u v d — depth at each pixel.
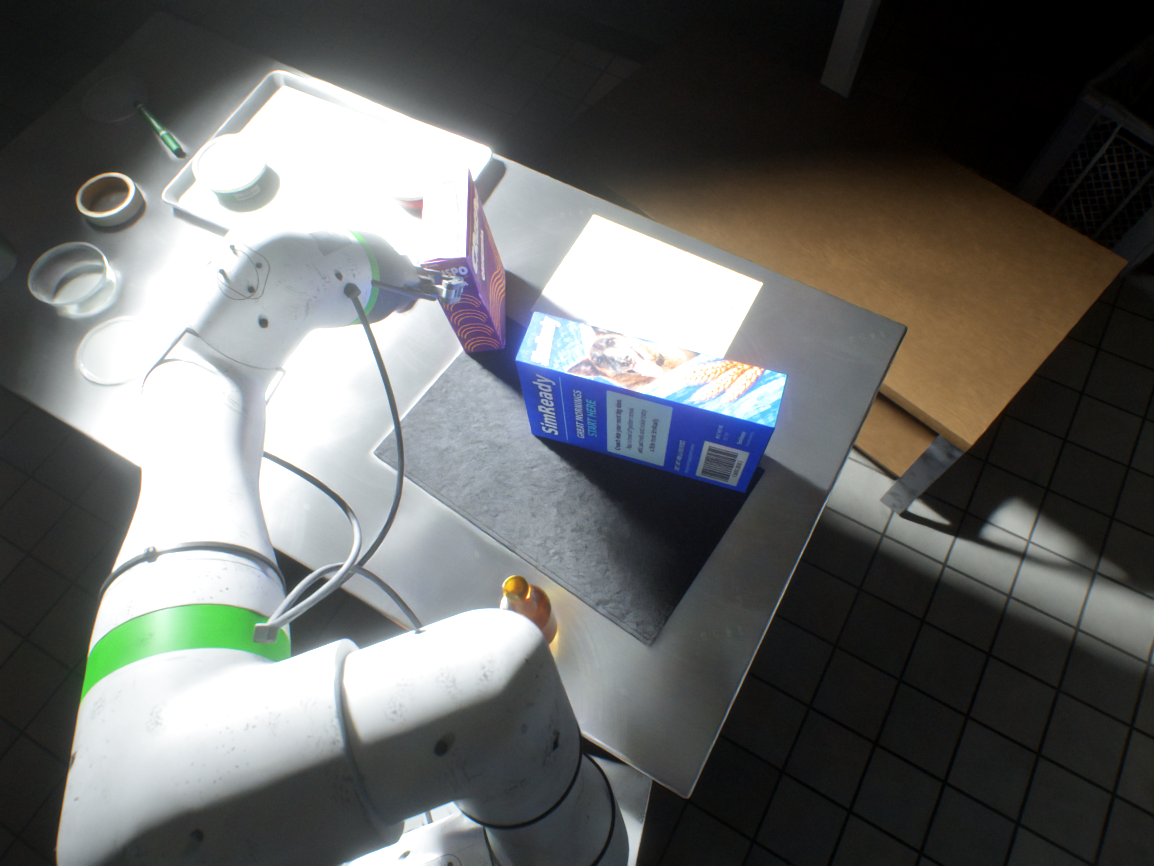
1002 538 1.922
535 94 2.600
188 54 1.460
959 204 1.798
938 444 1.628
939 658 1.810
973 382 1.608
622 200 1.856
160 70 1.444
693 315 1.186
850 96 2.545
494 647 0.454
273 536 1.063
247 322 0.688
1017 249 1.740
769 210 1.811
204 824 0.413
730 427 0.901
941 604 1.861
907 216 1.789
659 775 0.923
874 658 1.815
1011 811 1.678
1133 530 1.920
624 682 0.968
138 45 1.473
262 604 0.536
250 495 0.626
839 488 1.990
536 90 2.607
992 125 2.471
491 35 2.723
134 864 0.409
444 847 0.761
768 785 1.712
